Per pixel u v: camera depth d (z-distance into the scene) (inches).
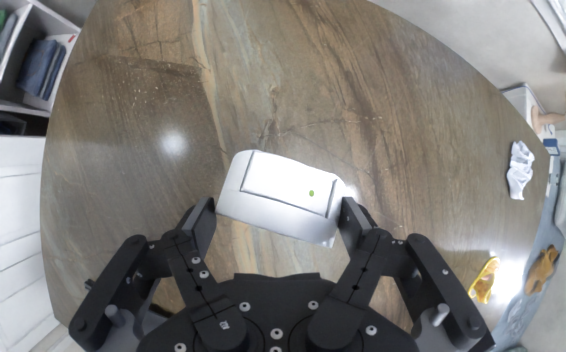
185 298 2.21
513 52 16.24
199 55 11.64
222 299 2.16
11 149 10.65
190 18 11.30
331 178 5.01
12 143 10.63
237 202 4.53
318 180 4.66
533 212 14.01
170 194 12.44
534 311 27.11
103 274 2.55
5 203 10.68
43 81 19.42
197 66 11.72
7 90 17.00
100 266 12.77
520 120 12.81
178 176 12.35
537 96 18.89
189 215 4.64
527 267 23.91
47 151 11.67
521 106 20.48
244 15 11.45
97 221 12.43
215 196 12.55
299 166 4.49
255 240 12.89
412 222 13.18
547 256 21.16
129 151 12.07
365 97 12.25
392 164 12.72
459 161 12.90
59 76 22.06
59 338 16.75
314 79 12.06
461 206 13.27
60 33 20.66
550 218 23.34
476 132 12.73
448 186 13.05
